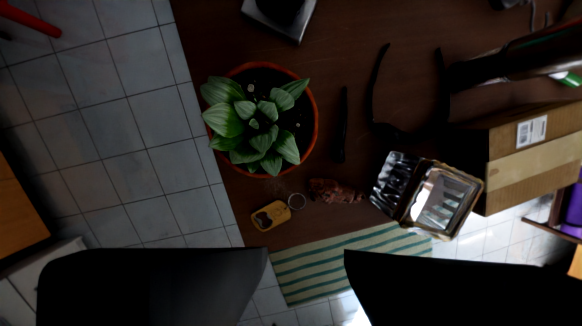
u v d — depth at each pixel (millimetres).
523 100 269
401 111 253
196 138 920
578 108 205
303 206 265
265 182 258
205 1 196
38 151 845
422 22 225
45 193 901
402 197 202
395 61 235
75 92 801
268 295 1227
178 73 835
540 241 1412
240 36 209
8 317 629
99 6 727
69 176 894
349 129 252
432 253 1281
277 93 135
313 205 275
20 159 844
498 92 261
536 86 265
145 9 752
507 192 226
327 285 1250
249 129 141
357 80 236
